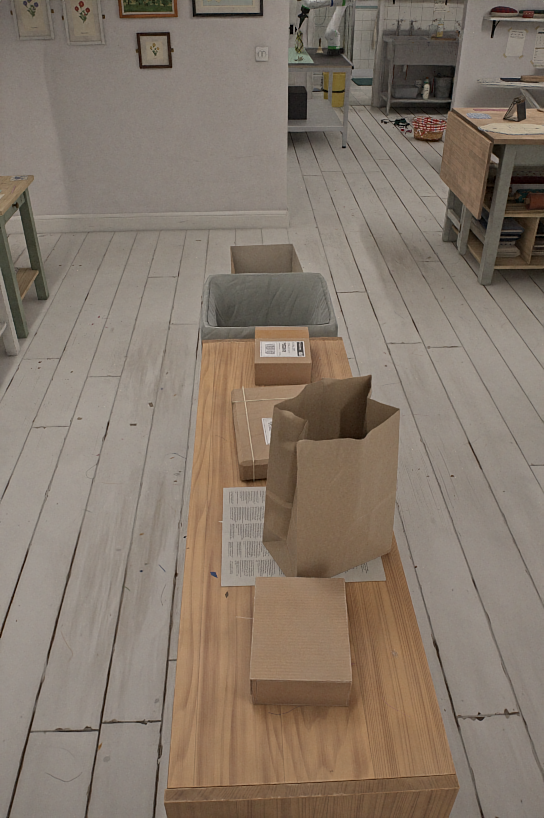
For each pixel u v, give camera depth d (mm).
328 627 1065
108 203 4959
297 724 1002
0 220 3302
